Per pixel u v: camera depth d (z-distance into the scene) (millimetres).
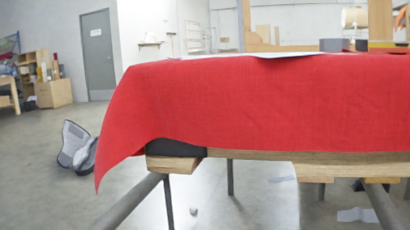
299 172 584
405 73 417
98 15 5272
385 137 451
